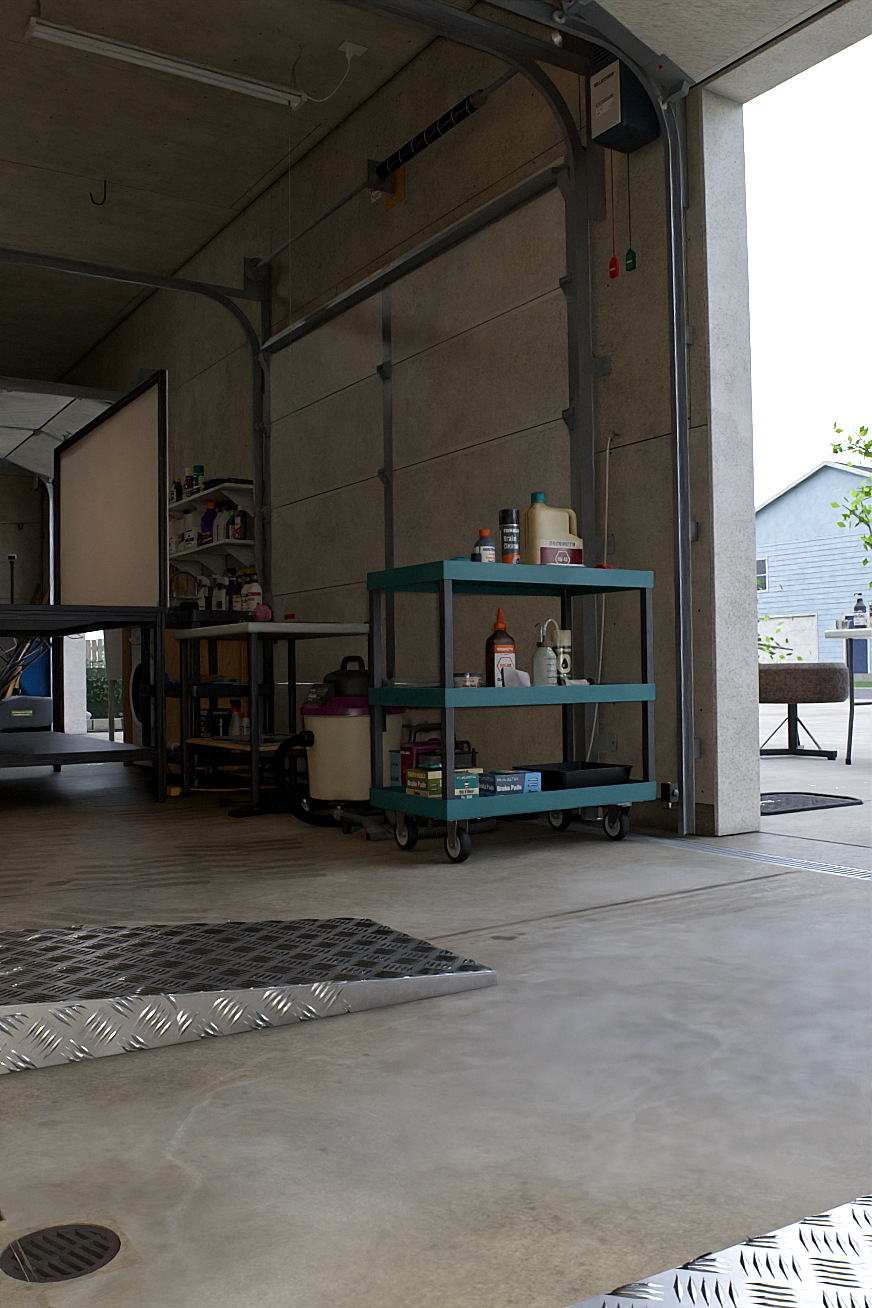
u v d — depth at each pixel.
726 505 3.531
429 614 4.812
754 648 3.590
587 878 2.834
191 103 5.366
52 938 1.900
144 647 5.696
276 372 6.132
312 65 5.045
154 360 8.044
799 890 2.627
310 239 5.891
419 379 4.872
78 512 5.936
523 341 4.237
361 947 2.000
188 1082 1.435
